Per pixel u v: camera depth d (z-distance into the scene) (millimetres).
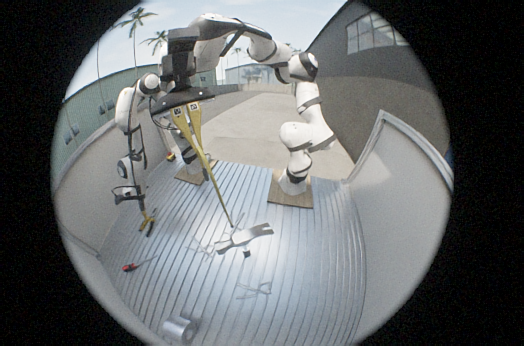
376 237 280
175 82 137
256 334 121
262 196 652
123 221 415
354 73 1644
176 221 501
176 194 635
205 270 341
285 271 344
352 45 2236
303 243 429
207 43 131
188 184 700
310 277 305
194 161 713
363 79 1379
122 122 232
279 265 366
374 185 400
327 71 3371
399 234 145
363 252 313
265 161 2355
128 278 170
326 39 2265
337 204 566
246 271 352
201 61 183
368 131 1693
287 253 412
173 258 353
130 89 204
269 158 2433
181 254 377
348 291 194
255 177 749
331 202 584
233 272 346
